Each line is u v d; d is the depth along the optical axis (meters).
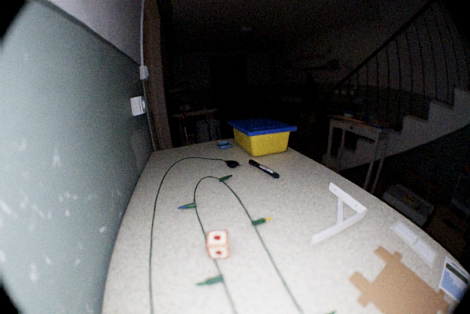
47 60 0.086
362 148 1.442
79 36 0.147
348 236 0.233
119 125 0.407
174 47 2.766
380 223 0.235
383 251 0.174
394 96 1.443
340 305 0.126
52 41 0.079
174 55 3.617
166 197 0.398
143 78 0.659
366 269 0.162
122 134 0.427
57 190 0.132
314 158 2.348
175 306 0.151
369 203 0.298
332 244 0.227
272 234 0.271
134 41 0.518
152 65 1.430
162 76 1.535
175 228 0.296
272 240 0.259
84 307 0.086
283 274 0.195
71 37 0.124
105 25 0.236
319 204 0.330
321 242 0.236
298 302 0.149
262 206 0.348
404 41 0.900
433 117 0.581
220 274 0.199
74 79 0.172
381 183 1.505
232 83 6.019
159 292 0.168
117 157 0.374
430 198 0.973
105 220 0.250
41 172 0.103
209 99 4.385
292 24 2.120
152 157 0.690
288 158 0.576
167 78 2.161
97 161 0.266
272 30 2.501
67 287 0.080
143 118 0.702
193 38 2.706
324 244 0.231
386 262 0.155
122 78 0.428
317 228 0.268
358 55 1.777
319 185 0.399
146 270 0.201
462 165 0.513
